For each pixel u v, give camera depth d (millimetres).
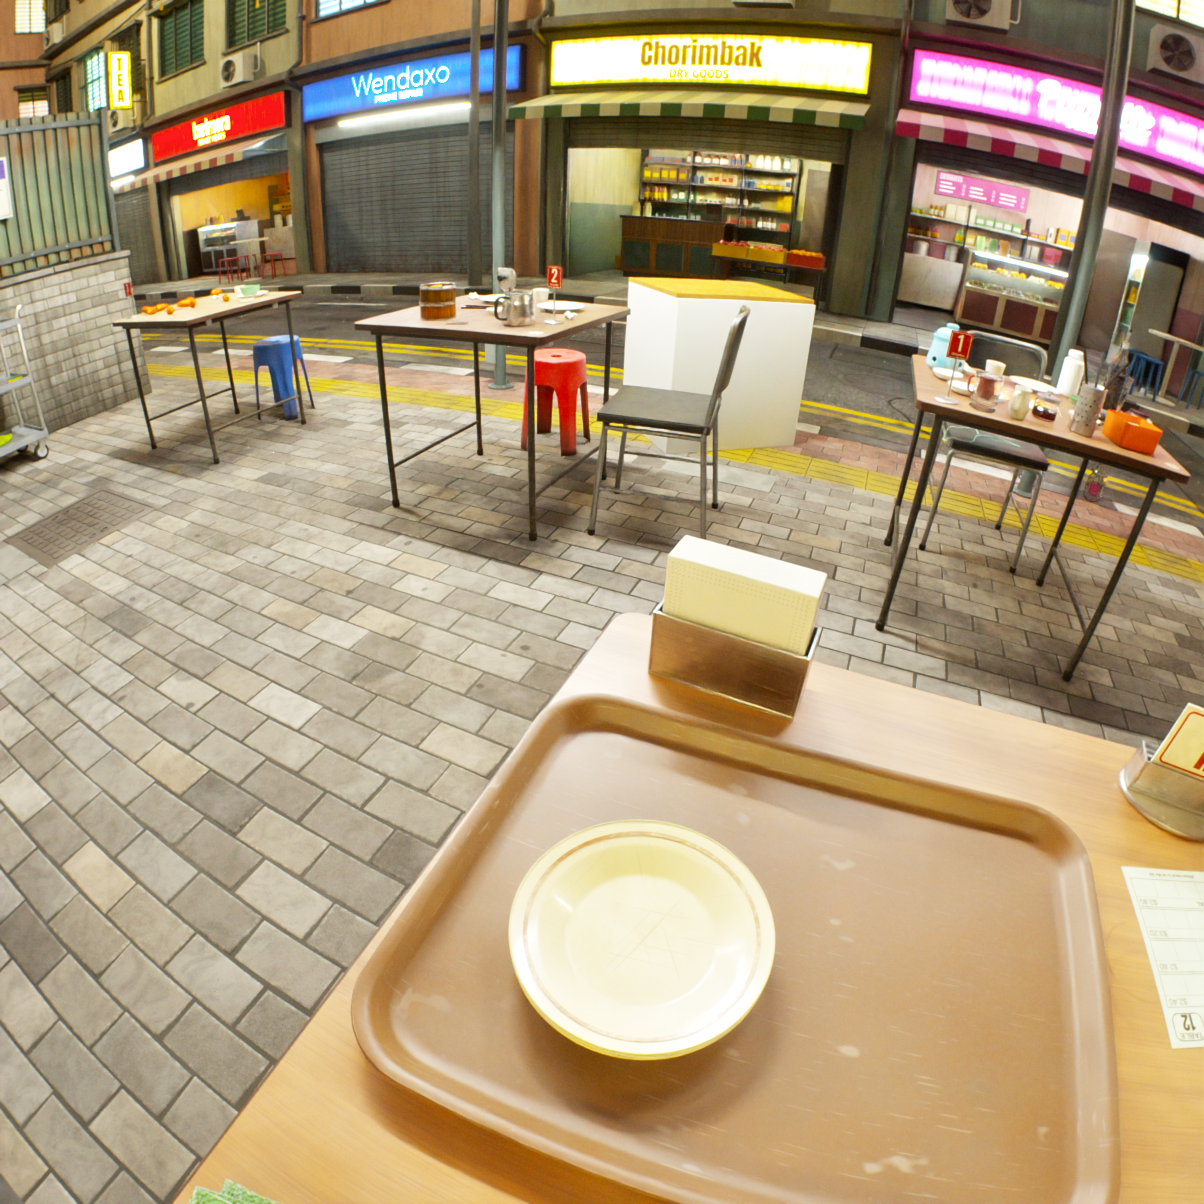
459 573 2137
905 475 2301
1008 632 2006
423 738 1511
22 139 2525
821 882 392
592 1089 280
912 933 357
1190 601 2268
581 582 2127
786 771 470
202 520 2395
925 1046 295
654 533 2441
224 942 1006
